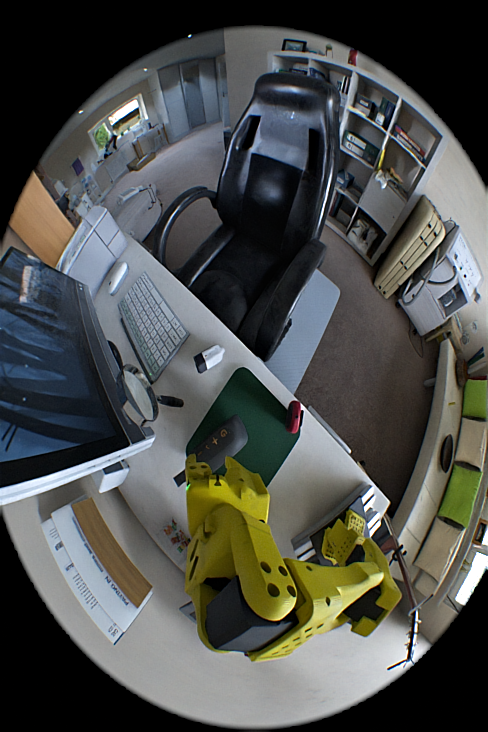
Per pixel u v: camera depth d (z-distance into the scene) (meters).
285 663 0.120
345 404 1.057
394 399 1.055
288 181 0.401
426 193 0.397
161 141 1.921
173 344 0.357
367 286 1.210
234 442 0.246
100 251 0.329
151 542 0.293
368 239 1.074
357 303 1.178
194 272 0.634
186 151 1.821
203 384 0.351
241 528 0.064
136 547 0.240
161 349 0.353
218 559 0.060
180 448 0.330
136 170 1.884
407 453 0.979
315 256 0.376
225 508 0.082
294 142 0.287
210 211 1.354
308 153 0.295
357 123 0.409
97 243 0.299
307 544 0.259
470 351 0.675
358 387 1.074
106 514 0.228
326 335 1.132
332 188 0.338
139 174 1.807
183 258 1.252
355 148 0.549
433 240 0.445
